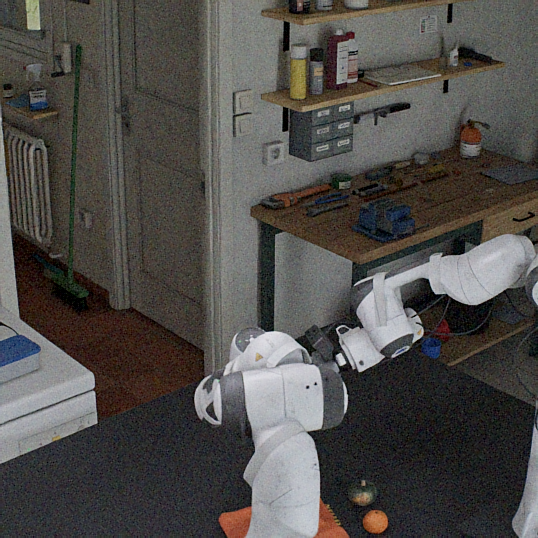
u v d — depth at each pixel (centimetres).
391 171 450.9
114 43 470.4
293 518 168.2
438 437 285.5
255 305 431.1
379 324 233.3
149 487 263.6
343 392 173.6
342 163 438.4
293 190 424.5
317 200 416.3
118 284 518.5
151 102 464.7
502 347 492.7
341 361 242.6
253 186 409.3
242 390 170.8
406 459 276.0
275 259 430.3
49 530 246.3
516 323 473.8
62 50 492.0
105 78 475.8
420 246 398.4
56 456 274.9
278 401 170.5
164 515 253.2
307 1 375.3
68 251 549.7
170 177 469.4
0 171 332.1
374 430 288.8
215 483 265.7
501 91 495.8
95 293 536.9
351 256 374.4
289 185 422.1
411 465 273.5
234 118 390.3
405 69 432.1
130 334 501.4
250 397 170.6
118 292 520.1
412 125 460.2
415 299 489.8
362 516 253.7
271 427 170.0
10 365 300.4
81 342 493.3
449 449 280.2
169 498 259.6
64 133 520.2
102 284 530.4
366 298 234.7
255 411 170.1
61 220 546.6
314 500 169.7
